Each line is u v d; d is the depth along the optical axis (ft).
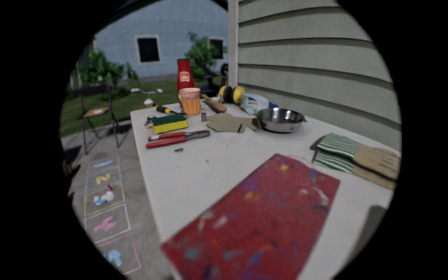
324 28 1.589
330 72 1.730
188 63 1.991
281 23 2.039
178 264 0.495
